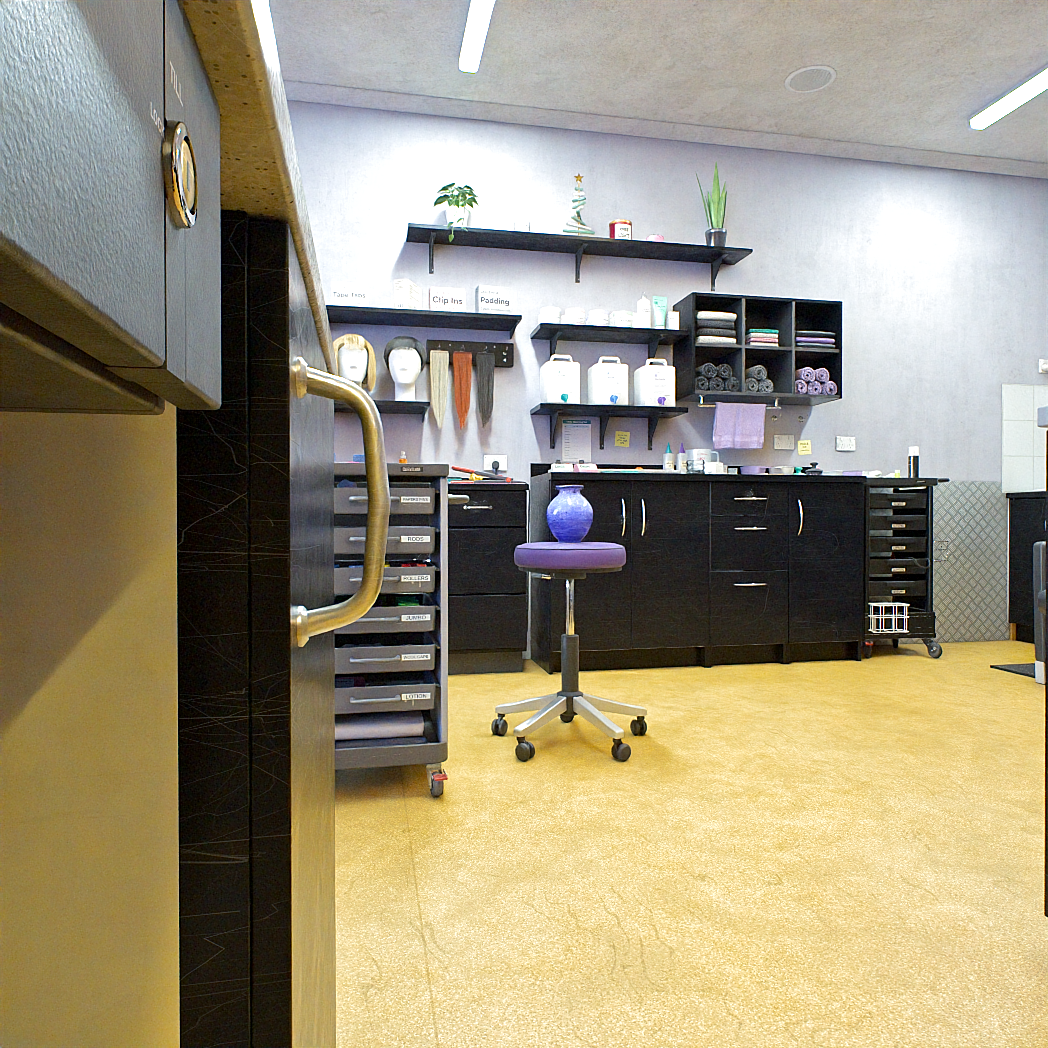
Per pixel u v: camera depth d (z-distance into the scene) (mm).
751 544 3649
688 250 3860
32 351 158
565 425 3904
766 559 3665
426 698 1948
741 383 3833
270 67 255
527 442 3867
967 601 4387
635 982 1164
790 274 4151
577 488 2390
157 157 179
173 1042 347
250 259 353
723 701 2959
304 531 440
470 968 1201
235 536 351
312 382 397
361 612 405
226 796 351
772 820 1789
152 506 343
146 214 170
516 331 3851
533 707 2463
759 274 4114
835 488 3736
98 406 234
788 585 3696
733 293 4085
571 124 3881
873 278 4253
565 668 2410
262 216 358
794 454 4165
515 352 3851
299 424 410
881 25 3174
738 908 1385
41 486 334
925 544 3924
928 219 4319
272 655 356
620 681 3327
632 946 1262
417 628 1944
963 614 4383
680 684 3264
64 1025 338
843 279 4215
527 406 3865
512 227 3843
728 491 3623
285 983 359
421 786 2020
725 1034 1046
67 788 337
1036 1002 1114
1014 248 4435
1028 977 1175
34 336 155
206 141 234
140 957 344
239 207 347
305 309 453
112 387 204
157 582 344
